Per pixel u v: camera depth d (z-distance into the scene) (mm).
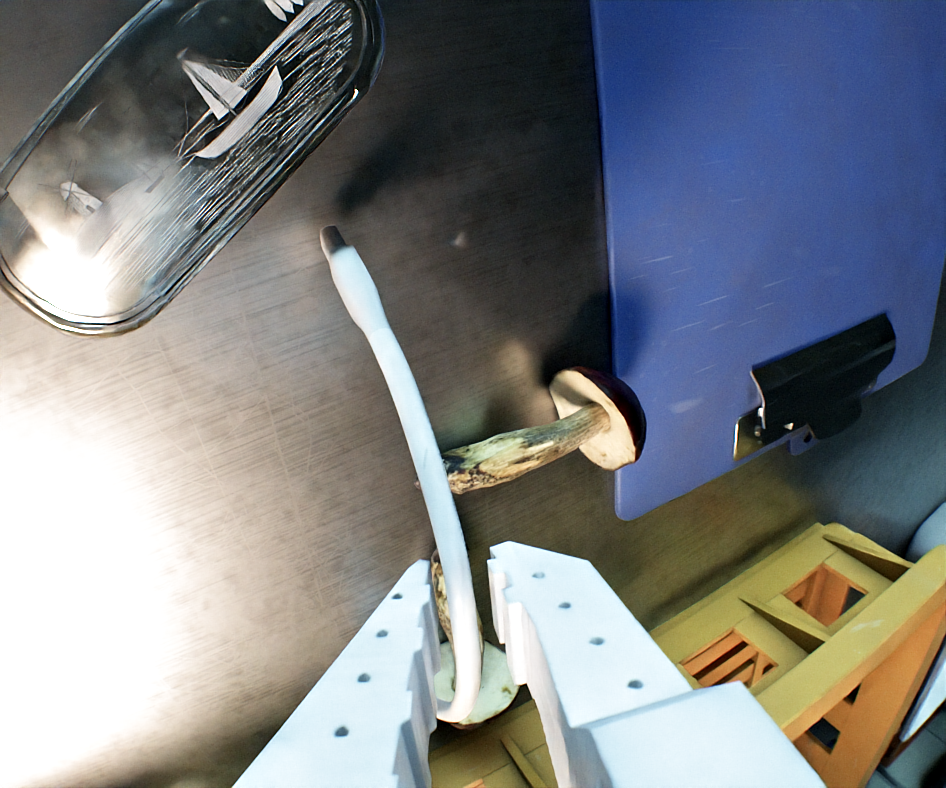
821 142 194
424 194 143
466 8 130
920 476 352
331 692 74
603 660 74
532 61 142
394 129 134
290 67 95
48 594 135
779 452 253
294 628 172
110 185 89
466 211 149
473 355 165
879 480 319
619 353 185
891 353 248
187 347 131
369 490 166
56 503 129
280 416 147
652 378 195
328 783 59
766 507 265
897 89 204
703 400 211
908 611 209
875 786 2938
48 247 88
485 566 197
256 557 158
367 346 151
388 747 64
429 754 222
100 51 81
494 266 158
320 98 99
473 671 102
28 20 94
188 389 135
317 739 66
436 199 145
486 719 174
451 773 208
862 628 208
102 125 85
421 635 85
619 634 79
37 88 99
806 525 292
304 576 167
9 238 85
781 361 221
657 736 50
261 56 92
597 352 185
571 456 196
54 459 126
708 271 190
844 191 208
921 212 240
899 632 208
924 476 356
